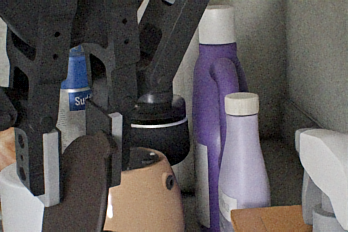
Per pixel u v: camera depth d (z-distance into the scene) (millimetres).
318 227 586
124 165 406
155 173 913
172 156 1101
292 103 1544
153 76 387
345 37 1233
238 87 1062
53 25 343
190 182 1306
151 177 908
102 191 366
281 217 866
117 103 382
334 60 1292
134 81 382
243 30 1559
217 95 1109
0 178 1060
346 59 1236
